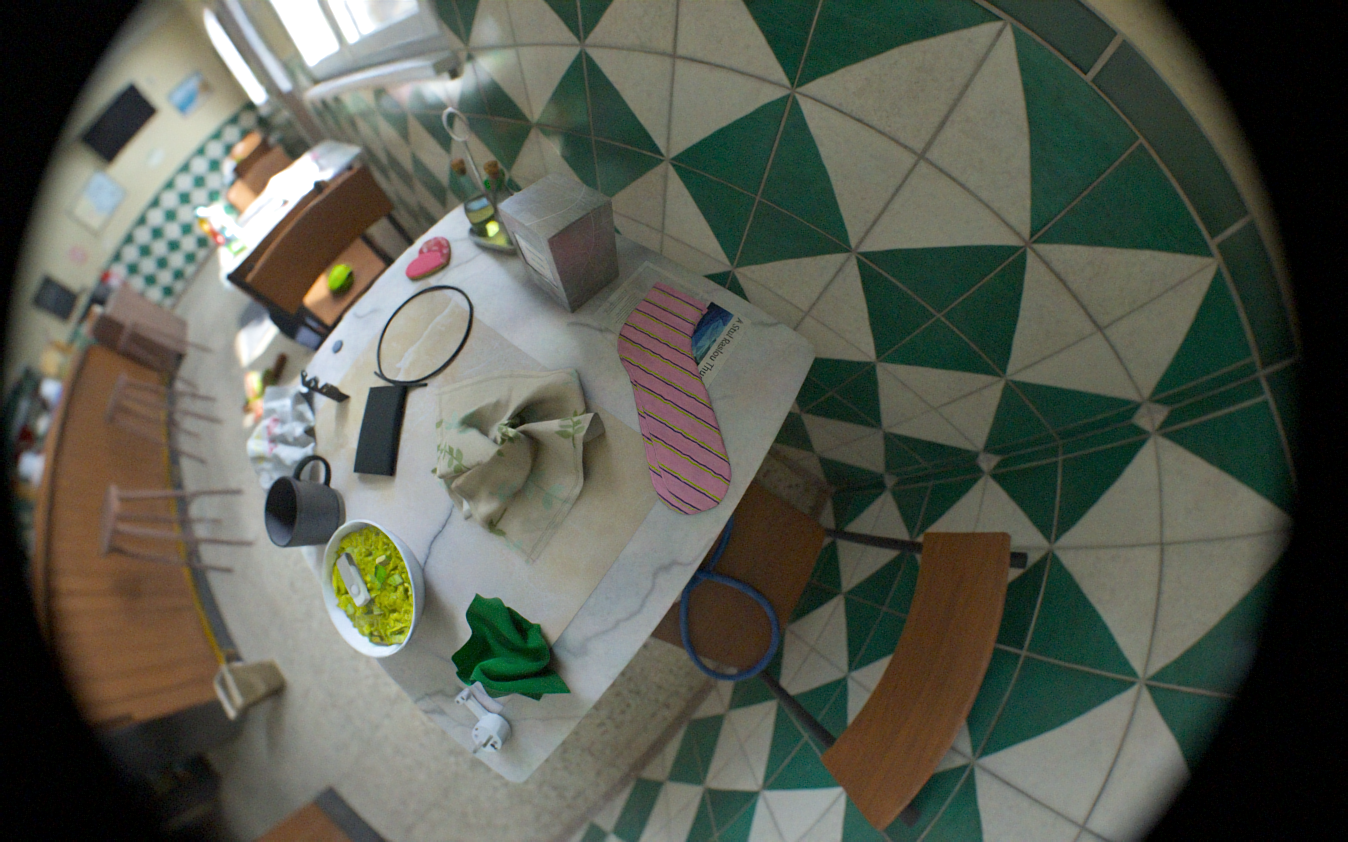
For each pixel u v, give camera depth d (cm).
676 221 48.0
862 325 41.7
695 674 83.9
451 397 35.0
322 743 55.2
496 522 30.5
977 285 24.4
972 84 10.9
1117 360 13.9
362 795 48.8
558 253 29.5
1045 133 9.2
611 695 80.7
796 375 37.4
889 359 42.8
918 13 9.1
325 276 79.5
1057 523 21.7
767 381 36.9
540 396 32.8
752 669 48.2
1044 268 16.8
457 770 63.9
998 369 29.0
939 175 19.3
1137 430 13.4
